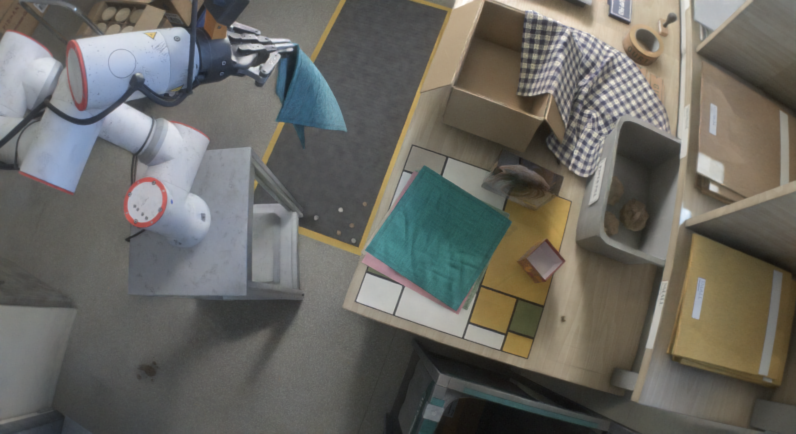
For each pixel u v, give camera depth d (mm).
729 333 404
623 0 1028
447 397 853
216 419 1648
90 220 1837
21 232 1826
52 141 402
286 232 1664
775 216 340
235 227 1046
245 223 1048
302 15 2061
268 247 1550
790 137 464
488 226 901
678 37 1023
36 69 605
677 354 401
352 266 1789
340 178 1865
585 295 873
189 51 407
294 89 634
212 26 443
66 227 1830
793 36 391
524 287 877
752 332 403
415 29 2030
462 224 902
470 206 911
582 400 1028
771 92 505
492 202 917
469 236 897
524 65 928
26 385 1440
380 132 1909
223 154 1088
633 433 698
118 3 1599
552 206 914
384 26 2034
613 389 827
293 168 1876
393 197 920
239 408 1660
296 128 770
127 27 1585
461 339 857
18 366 1378
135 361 1697
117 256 1799
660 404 422
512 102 965
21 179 1890
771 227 363
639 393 428
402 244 894
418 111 964
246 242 1039
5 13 1835
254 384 1683
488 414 1556
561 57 821
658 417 692
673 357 423
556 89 807
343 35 2024
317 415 1657
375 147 1894
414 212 908
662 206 838
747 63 484
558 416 796
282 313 1748
